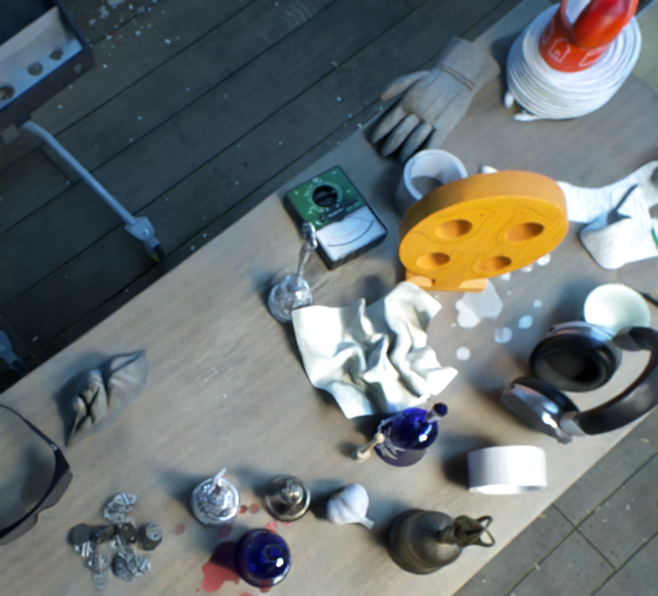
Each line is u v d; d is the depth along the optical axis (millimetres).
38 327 1715
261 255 937
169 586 818
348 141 986
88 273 1757
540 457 780
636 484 1640
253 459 861
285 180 1839
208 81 1915
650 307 926
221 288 923
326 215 924
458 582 826
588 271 939
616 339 793
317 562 829
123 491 847
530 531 1605
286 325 910
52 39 1061
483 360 902
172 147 1858
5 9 1074
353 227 922
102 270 1760
